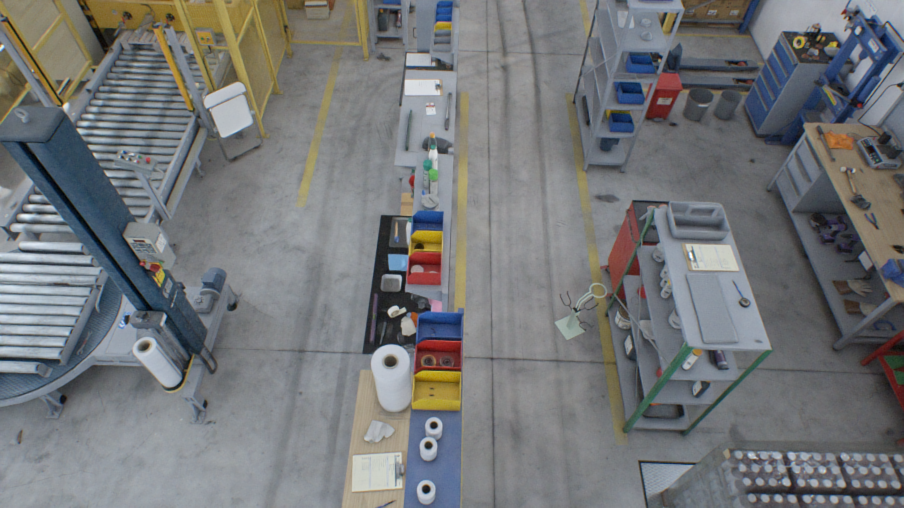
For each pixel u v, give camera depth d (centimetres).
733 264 375.1
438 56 517.7
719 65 736.0
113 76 632.3
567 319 514.8
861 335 488.5
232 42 555.3
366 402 371.1
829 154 521.0
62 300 458.3
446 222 369.8
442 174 395.8
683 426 445.8
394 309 406.1
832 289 516.3
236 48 560.9
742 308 355.2
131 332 456.1
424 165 372.3
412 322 403.9
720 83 713.5
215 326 471.2
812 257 537.7
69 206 310.2
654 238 452.1
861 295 512.1
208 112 625.1
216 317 472.8
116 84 626.0
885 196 492.6
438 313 302.0
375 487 339.4
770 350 338.3
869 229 470.1
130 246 341.9
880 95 527.3
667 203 474.8
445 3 555.5
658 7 478.1
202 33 545.8
